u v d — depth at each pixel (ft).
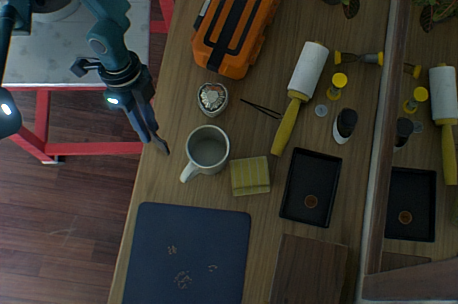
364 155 4.764
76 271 7.191
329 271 4.336
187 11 4.928
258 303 4.442
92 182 7.444
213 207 4.577
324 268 4.338
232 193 4.613
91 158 7.511
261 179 4.449
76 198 7.386
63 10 4.741
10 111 3.204
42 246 7.228
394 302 3.333
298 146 4.738
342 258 4.364
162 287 4.400
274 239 4.557
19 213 7.295
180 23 4.899
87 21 4.861
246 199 4.610
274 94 4.822
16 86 4.731
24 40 4.785
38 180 7.401
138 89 3.921
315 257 4.351
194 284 4.422
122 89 3.888
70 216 7.331
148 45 4.886
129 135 7.614
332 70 4.908
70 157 7.494
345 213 4.645
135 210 4.527
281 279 4.297
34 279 7.136
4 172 7.392
